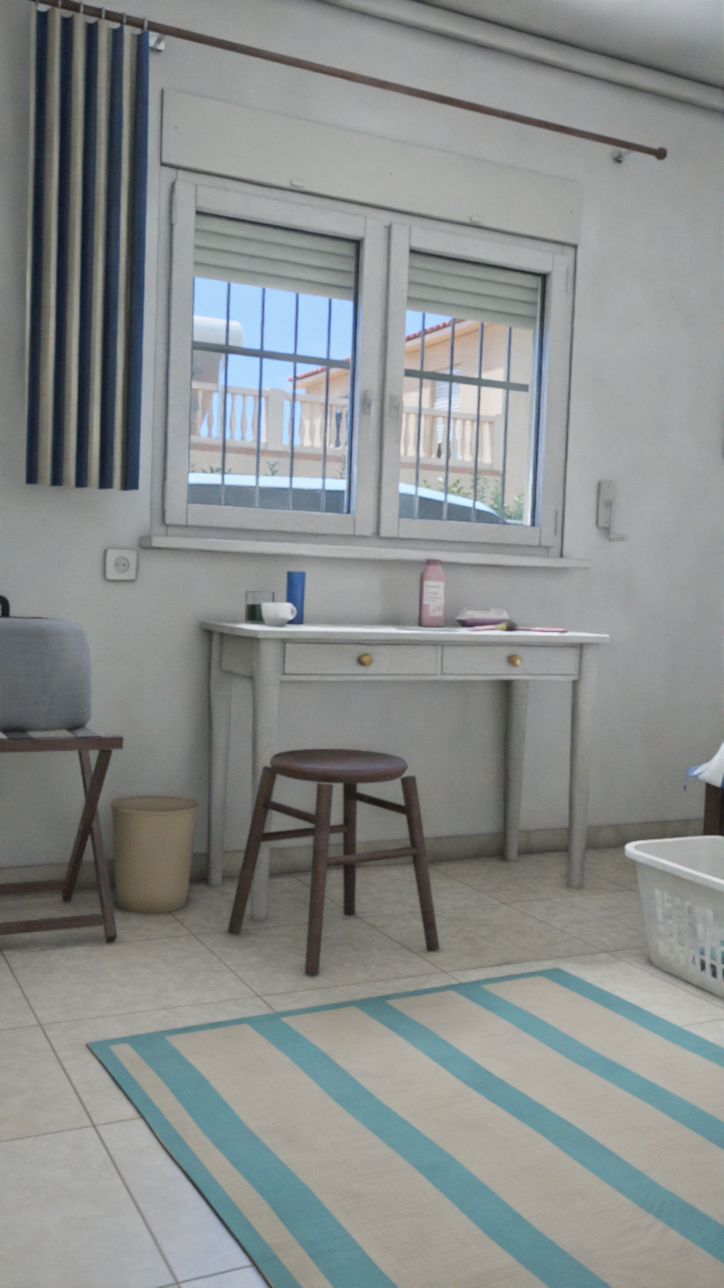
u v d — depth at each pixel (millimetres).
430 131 3560
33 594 3129
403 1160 1771
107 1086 1998
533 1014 2399
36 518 3120
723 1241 1585
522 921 3085
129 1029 2251
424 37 3531
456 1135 1858
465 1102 1978
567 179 3787
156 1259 1500
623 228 3895
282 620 3068
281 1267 1484
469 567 3718
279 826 3486
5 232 3040
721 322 4104
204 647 3348
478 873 3584
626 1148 1837
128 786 3276
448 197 3587
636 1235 1590
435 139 3569
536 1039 2267
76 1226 1569
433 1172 1738
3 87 3016
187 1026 2263
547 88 3732
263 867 3001
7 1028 2234
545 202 3741
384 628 3290
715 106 3989
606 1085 2068
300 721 3494
